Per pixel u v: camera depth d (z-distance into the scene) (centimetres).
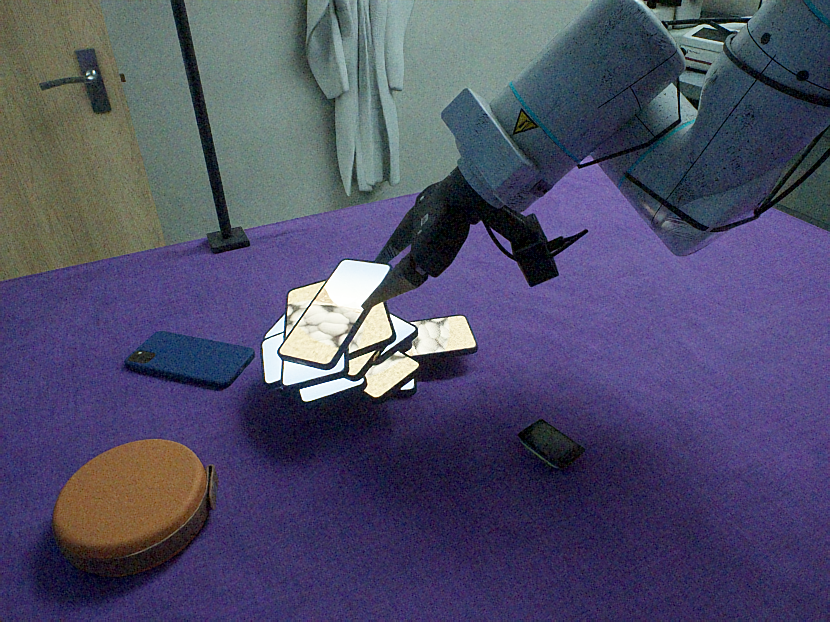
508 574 52.1
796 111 47.2
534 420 67.2
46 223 166.9
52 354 79.7
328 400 63.9
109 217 173.2
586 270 93.7
